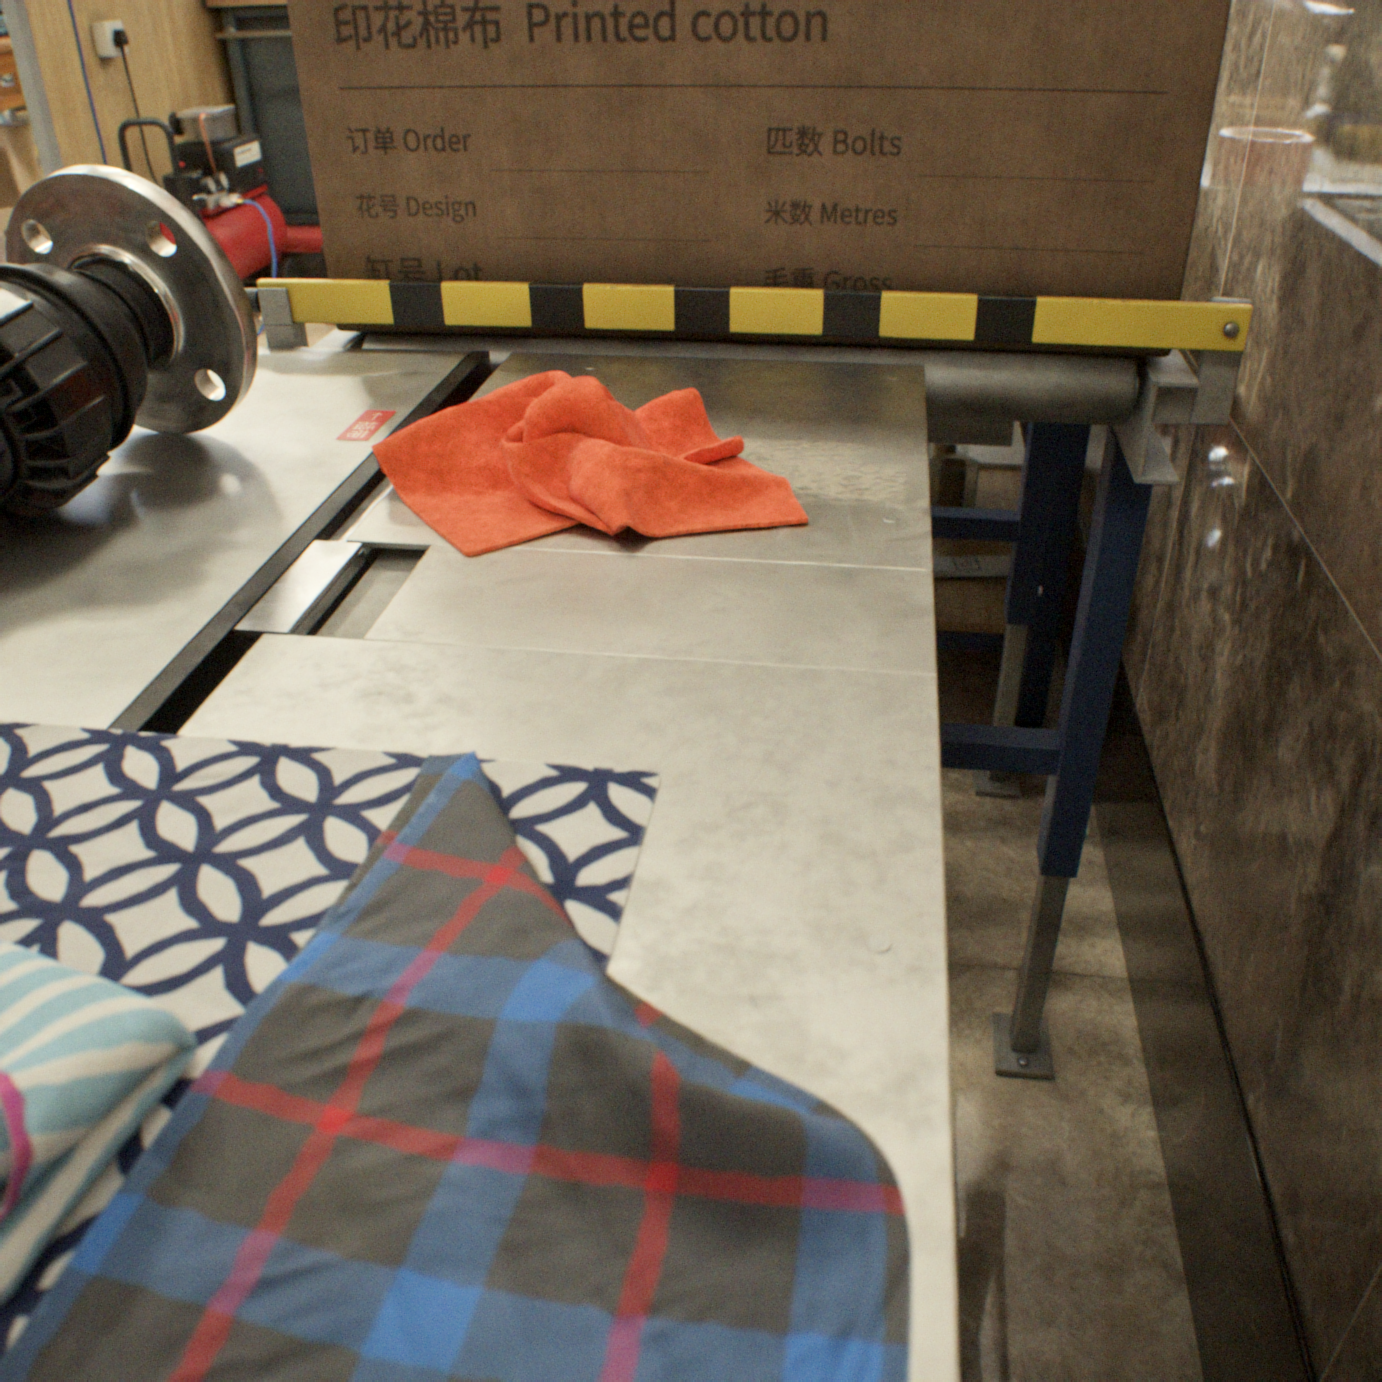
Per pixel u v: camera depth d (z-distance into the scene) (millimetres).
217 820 415
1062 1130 1197
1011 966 1386
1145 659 1408
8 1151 274
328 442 714
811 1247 278
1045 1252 1086
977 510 1490
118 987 326
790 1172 282
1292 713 917
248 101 3935
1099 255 800
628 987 350
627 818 413
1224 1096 994
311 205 4120
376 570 601
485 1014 319
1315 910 844
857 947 362
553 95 796
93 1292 269
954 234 806
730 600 544
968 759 1088
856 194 802
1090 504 1820
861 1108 313
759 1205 282
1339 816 814
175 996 347
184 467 686
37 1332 261
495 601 546
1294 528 937
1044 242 801
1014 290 820
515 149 817
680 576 564
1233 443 1111
